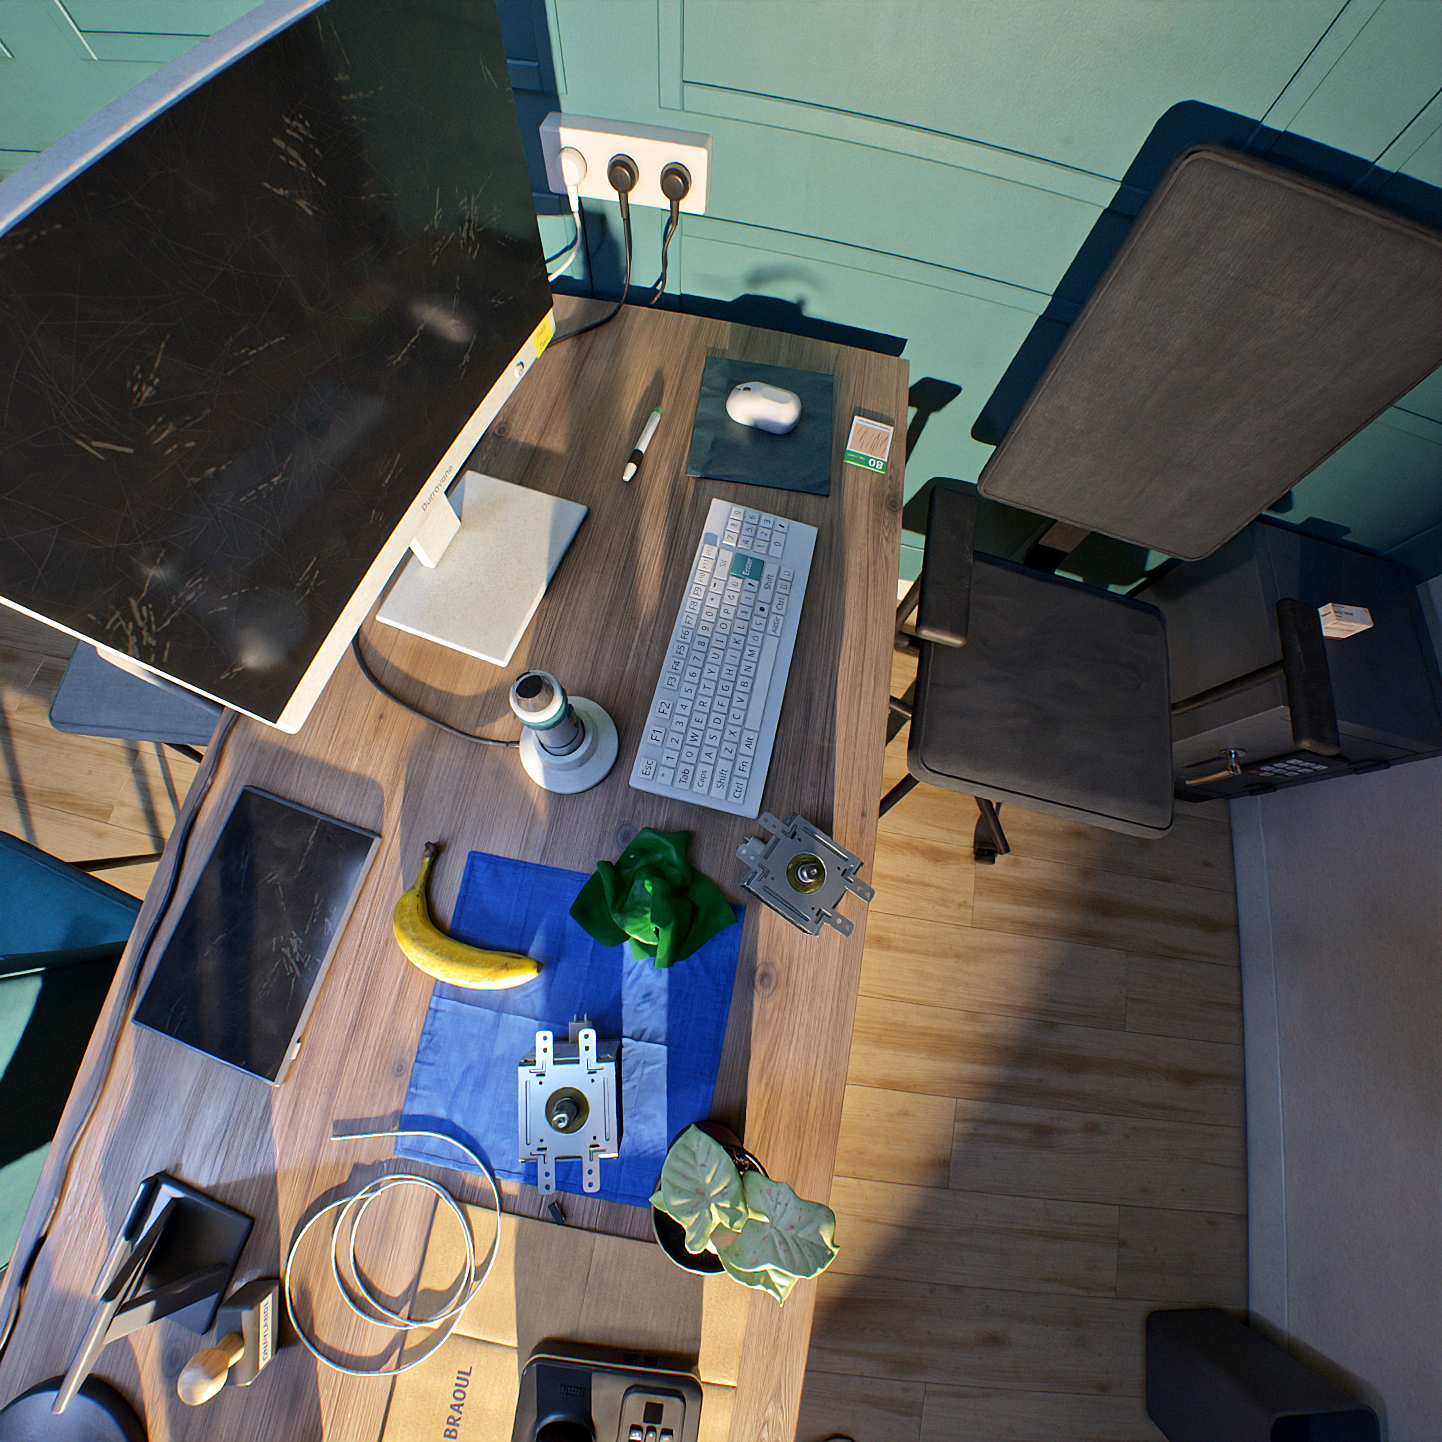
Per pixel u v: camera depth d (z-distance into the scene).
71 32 0.572
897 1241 1.071
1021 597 0.961
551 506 0.674
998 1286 1.051
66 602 0.257
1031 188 0.615
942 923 1.284
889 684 0.643
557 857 0.560
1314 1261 0.965
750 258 0.770
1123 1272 1.068
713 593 0.641
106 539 0.266
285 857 0.529
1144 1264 1.074
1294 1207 1.030
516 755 0.589
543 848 0.562
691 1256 0.397
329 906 0.519
